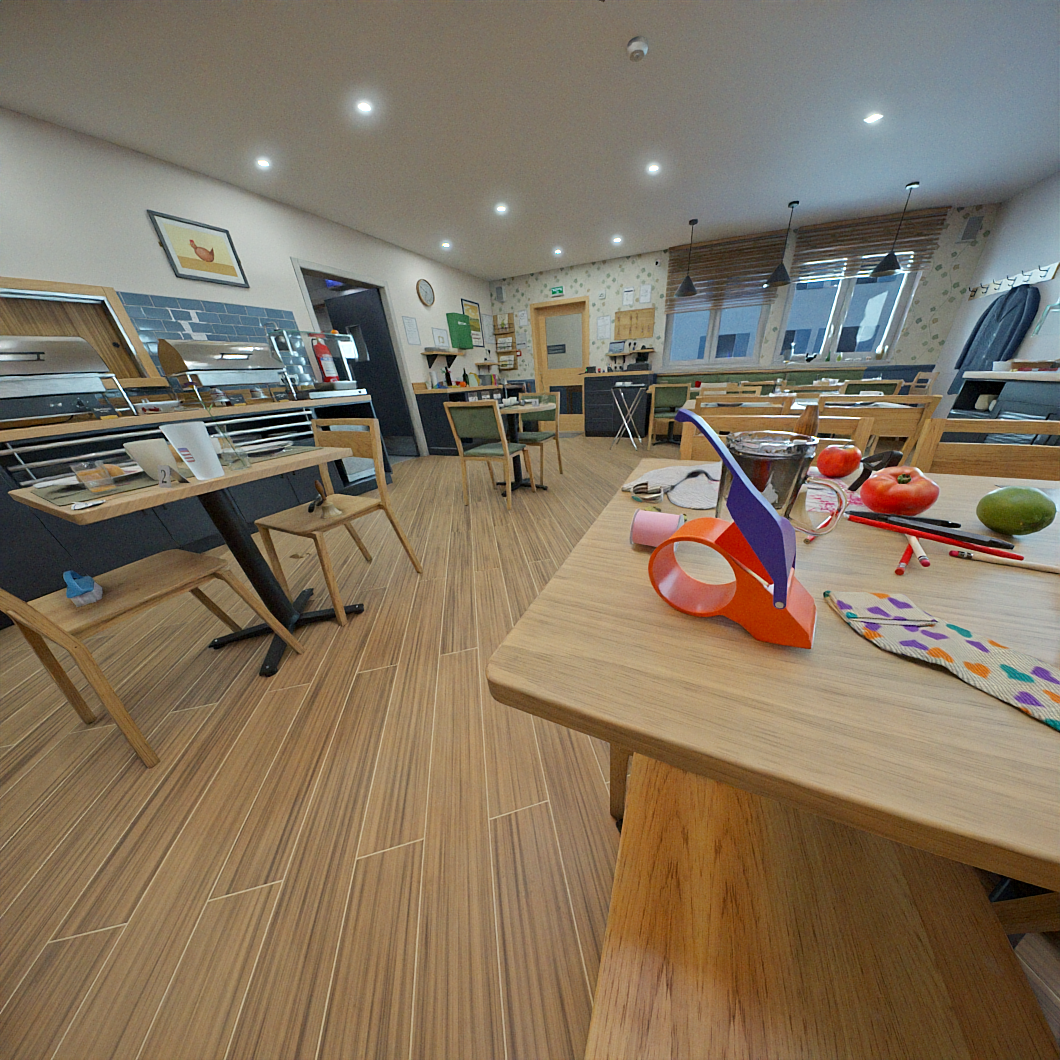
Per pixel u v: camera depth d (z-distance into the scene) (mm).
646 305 4734
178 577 960
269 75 1568
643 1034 250
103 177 1858
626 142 2264
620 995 269
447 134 2098
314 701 1074
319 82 1640
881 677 221
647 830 375
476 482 3362
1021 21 1371
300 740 952
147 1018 497
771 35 1504
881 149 2360
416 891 650
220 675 1186
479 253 4185
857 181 2797
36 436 1456
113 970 544
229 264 2478
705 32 1490
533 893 642
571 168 2538
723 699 213
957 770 166
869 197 3072
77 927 593
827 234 3666
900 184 2836
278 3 1249
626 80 1755
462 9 1345
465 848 713
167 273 2193
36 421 1799
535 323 5464
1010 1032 231
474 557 1926
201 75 1520
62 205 1746
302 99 1733
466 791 817
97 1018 493
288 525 1302
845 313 4038
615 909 318
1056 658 224
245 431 2213
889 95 1856
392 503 2886
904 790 160
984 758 170
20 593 1485
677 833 371
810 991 263
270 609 1311
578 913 614
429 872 677
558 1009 511
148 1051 467
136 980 535
